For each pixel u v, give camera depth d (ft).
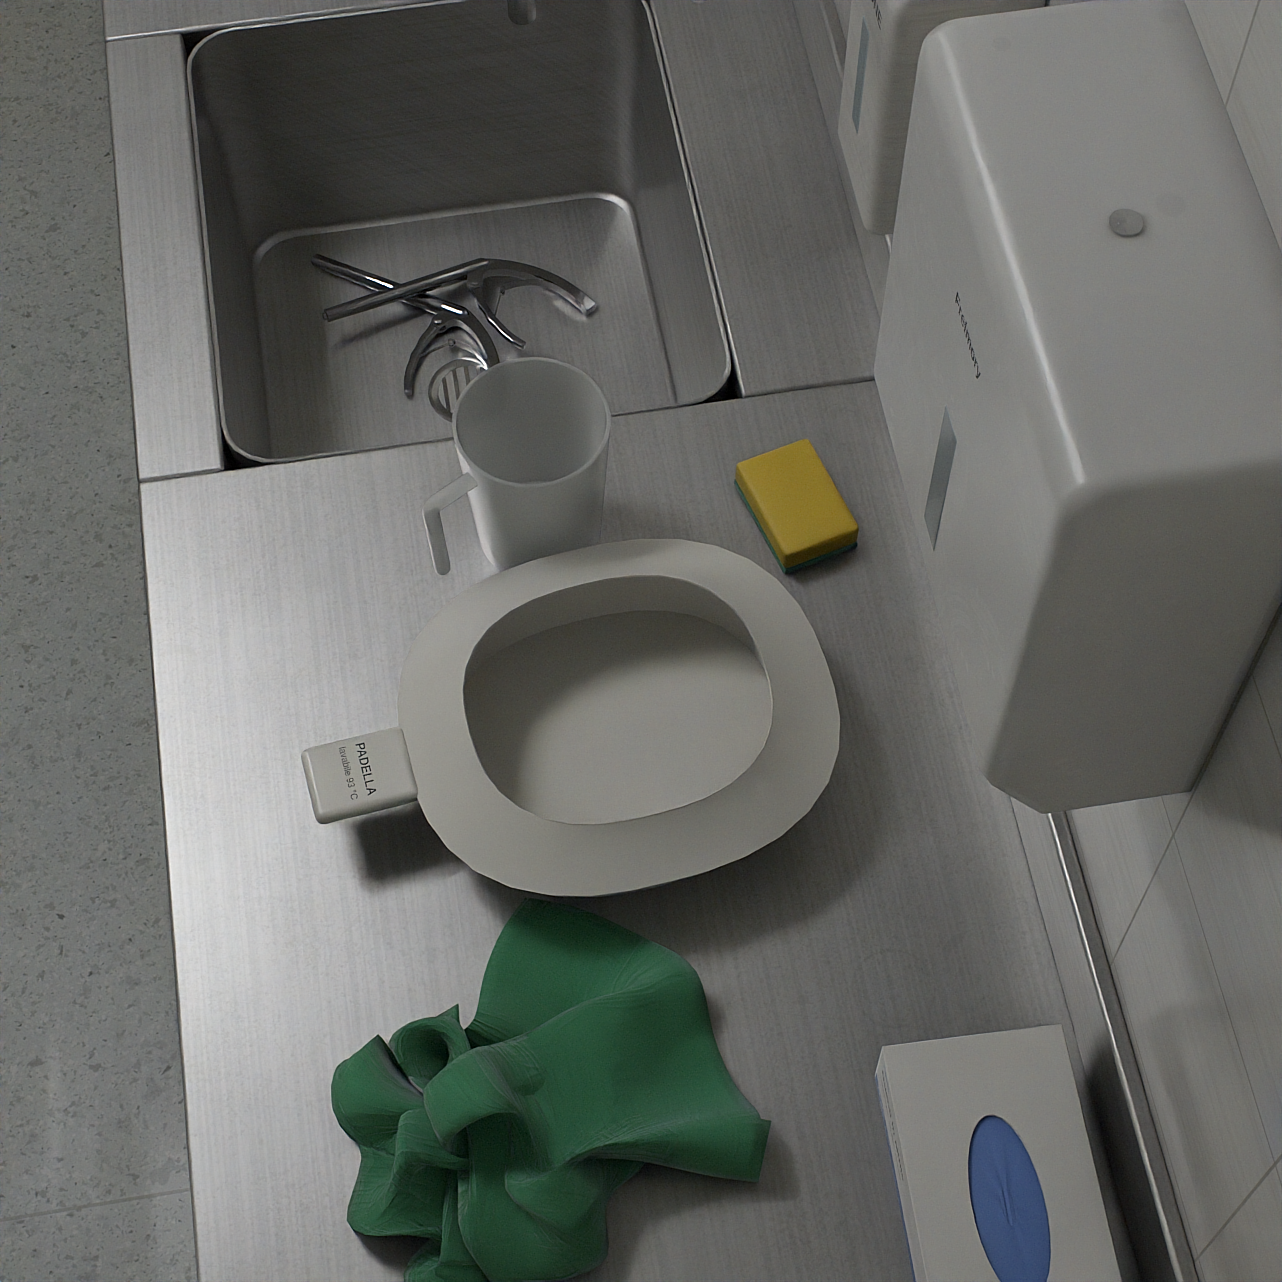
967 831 5.504
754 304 6.272
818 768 5.349
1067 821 5.197
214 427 6.093
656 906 5.419
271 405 7.219
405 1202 4.968
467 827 5.271
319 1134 5.160
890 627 5.778
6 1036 8.380
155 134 6.588
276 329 7.365
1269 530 3.393
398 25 6.879
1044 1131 4.938
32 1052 8.349
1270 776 3.829
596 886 5.215
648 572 5.554
